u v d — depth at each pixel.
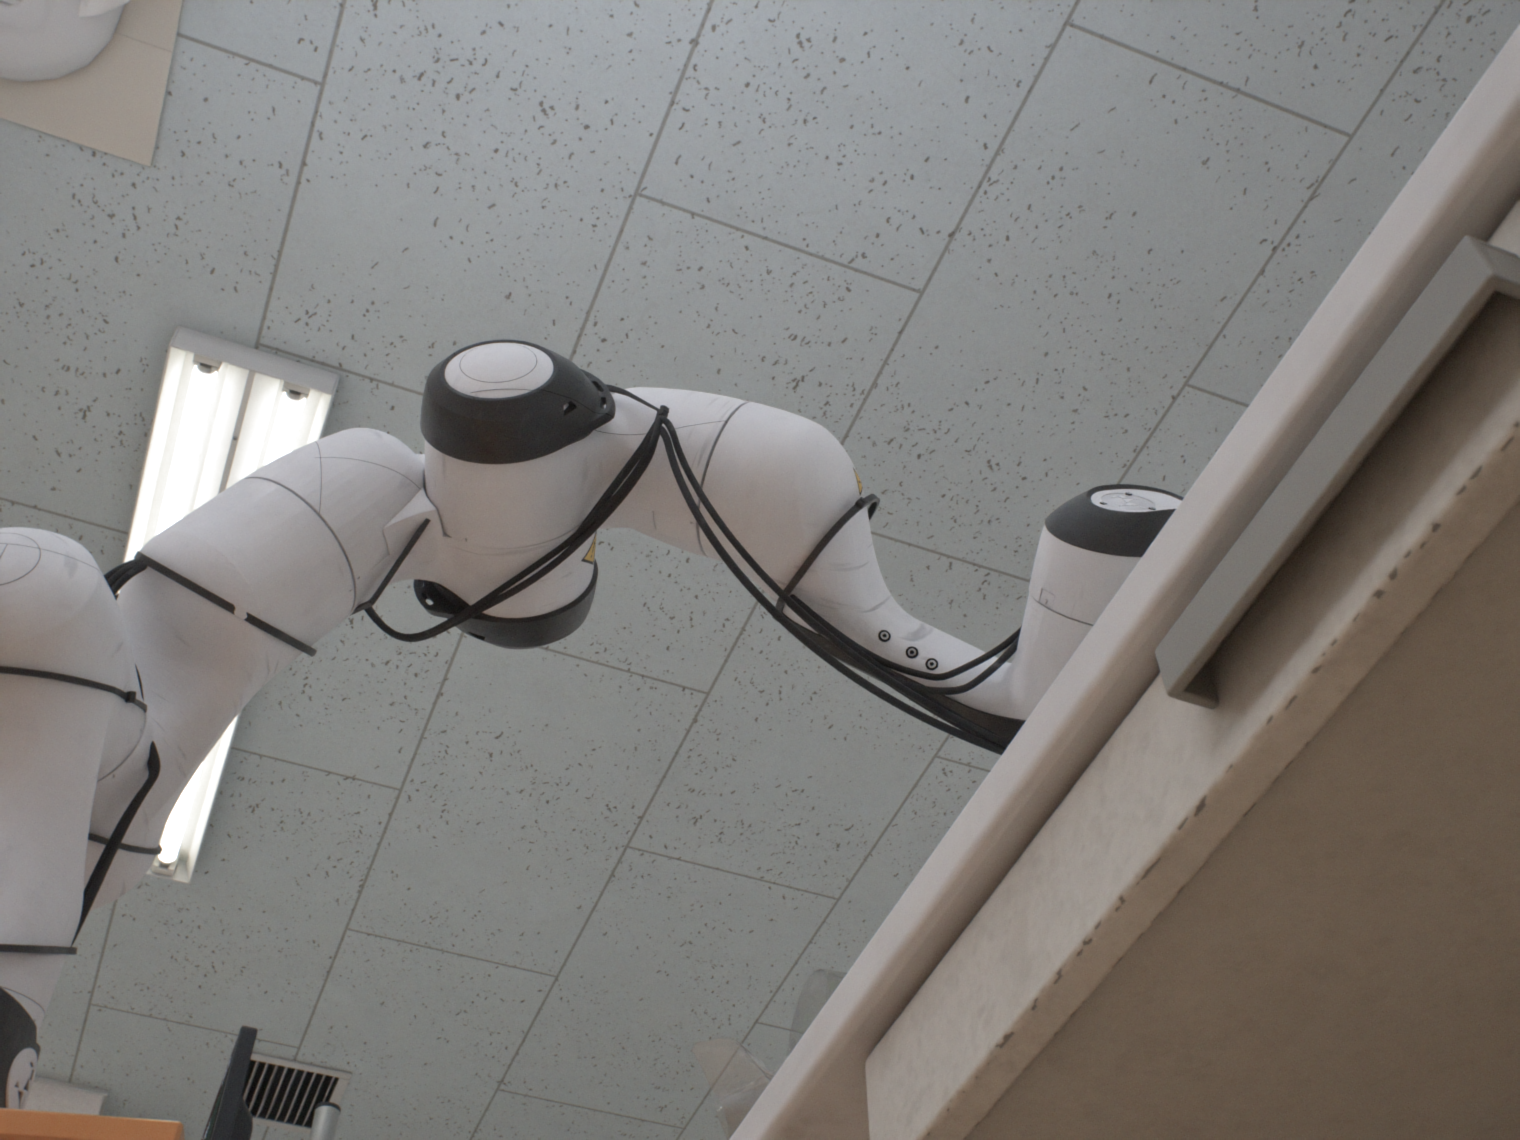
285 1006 3.705
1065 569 1.037
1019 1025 0.552
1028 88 2.368
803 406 2.707
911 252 2.532
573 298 2.577
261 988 3.663
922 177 2.454
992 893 0.597
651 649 3.040
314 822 3.326
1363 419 0.434
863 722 3.162
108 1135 0.602
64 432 2.727
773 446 1.101
